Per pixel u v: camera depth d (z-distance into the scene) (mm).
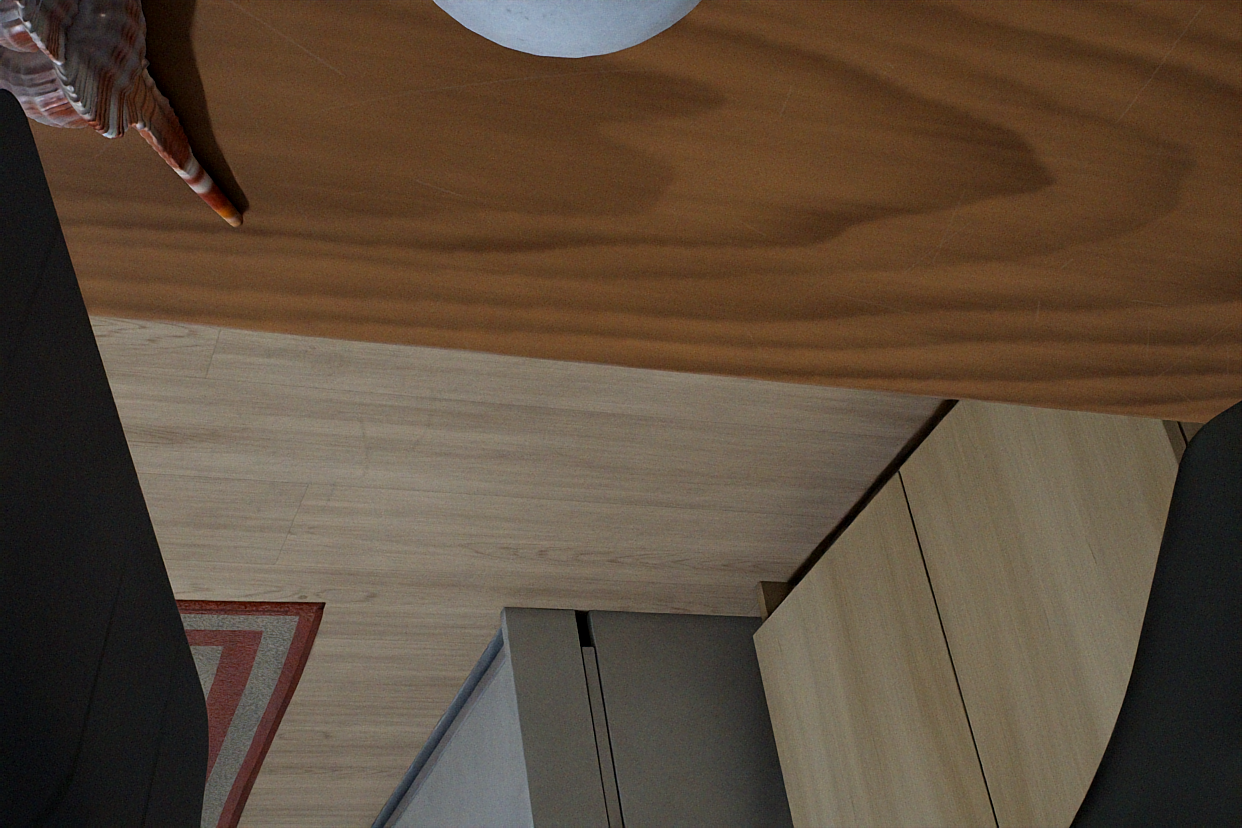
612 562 2234
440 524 2091
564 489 2068
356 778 2675
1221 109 285
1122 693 1616
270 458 1919
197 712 142
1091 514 1676
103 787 117
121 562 123
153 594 131
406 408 1880
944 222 298
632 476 2067
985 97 274
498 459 1992
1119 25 265
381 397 1856
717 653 2368
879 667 2008
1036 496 1758
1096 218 304
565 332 308
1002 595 1799
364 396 1850
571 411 1933
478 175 270
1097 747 1643
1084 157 290
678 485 2100
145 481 1919
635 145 270
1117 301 326
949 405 2041
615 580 2275
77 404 115
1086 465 1689
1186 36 269
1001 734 1783
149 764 127
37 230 109
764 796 2270
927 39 261
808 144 276
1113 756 53
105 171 257
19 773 105
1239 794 52
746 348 320
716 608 2386
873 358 329
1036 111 278
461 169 269
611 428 1974
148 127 240
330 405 1854
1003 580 1799
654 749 2250
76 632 113
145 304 284
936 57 264
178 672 137
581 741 2218
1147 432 1610
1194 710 55
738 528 2211
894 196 290
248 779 2606
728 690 2341
